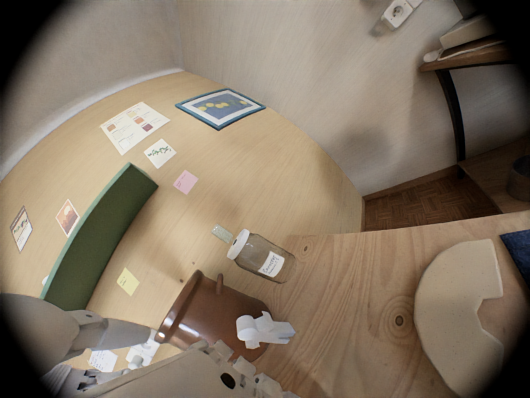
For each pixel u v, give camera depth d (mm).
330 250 191
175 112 345
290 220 436
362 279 99
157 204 255
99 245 93
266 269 210
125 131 213
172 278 216
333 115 480
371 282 85
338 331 70
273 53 288
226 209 352
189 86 421
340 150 652
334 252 179
